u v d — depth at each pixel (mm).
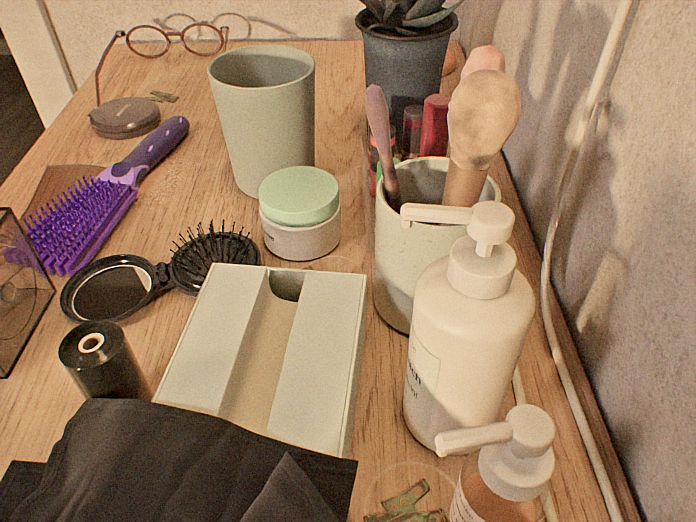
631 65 289
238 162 447
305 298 316
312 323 302
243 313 308
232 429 245
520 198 482
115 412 260
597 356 333
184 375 277
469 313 228
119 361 277
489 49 283
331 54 691
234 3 712
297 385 272
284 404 264
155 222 448
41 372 340
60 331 364
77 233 402
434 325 233
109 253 421
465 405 260
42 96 785
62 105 794
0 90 2298
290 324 327
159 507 216
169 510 214
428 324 237
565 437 304
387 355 347
